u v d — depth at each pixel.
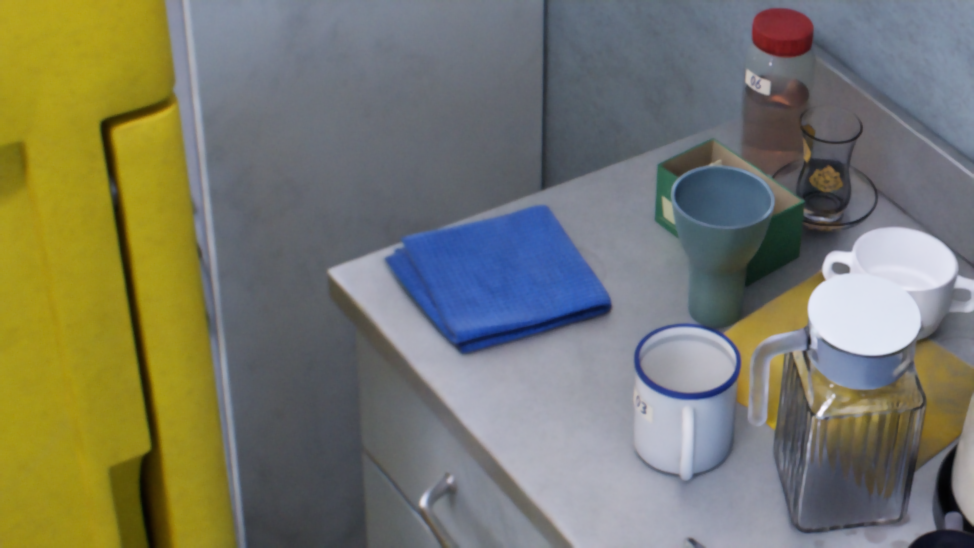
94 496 1.407
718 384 1.598
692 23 2.138
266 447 2.379
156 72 1.273
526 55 2.374
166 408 1.411
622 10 2.241
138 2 1.238
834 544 1.523
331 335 2.367
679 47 2.173
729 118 2.139
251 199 2.184
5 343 1.312
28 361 1.331
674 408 1.517
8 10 1.182
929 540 1.413
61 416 1.372
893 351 1.432
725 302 1.698
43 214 1.267
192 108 2.098
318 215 2.263
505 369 1.629
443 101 2.315
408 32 2.228
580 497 1.522
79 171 1.269
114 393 1.374
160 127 1.294
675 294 1.744
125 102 1.267
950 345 1.745
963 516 1.524
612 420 1.598
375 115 2.252
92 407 1.367
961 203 1.830
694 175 1.690
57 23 1.208
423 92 2.287
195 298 1.386
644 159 1.907
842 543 1.525
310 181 2.231
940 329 1.762
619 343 1.678
